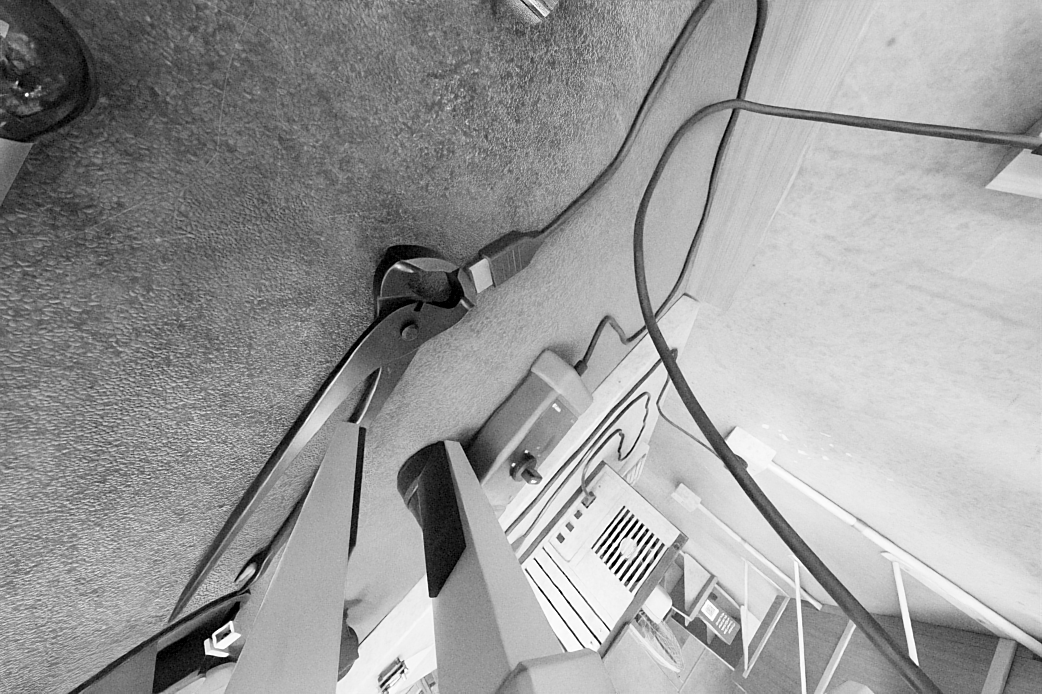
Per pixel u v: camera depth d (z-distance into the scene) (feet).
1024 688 1.481
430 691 7.656
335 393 0.439
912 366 1.153
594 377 1.290
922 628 2.073
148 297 0.293
